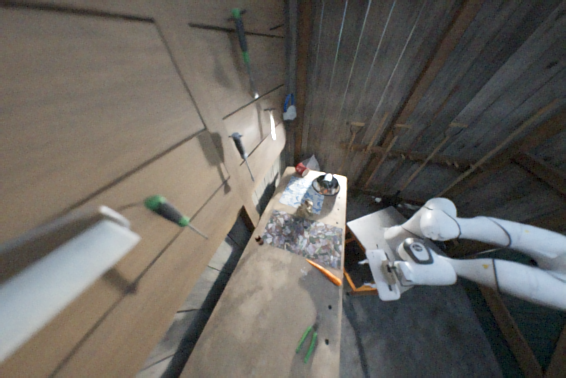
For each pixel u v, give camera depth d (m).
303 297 0.626
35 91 0.143
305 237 0.826
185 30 0.262
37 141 0.151
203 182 0.400
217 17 0.317
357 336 1.096
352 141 1.441
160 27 0.226
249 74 0.415
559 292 0.339
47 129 0.155
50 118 0.155
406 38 0.902
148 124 0.246
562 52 0.748
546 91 0.861
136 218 0.260
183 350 0.591
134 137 0.231
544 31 0.723
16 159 0.142
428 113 1.149
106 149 0.204
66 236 0.185
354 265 1.463
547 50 0.760
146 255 0.293
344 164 1.824
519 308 0.922
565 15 0.673
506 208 1.106
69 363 0.213
